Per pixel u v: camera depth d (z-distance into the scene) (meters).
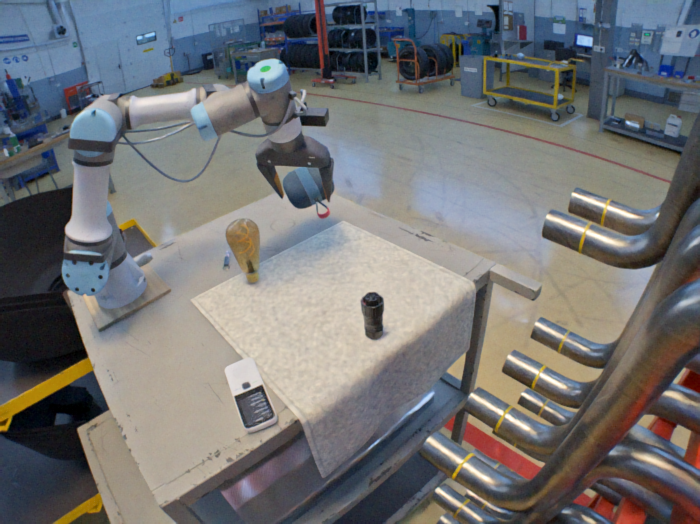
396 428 0.944
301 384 0.607
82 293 0.625
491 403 0.569
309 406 0.574
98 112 0.513
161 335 0.718
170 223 3.377
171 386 0.614
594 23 4.648
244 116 0.613
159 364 0.656
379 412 0.719
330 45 8.529
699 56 5.997
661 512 0.489
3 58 9.160
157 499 0.443
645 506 0.504
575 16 7.153
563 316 2.087
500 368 1.849
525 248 2.666
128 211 3.696
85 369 0.993
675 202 0.383
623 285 2.235
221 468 0.491
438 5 9.581
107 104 0.566
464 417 1.104
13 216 1.269
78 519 1.254
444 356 0.801
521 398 0.868
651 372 0.231
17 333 0.837
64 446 1.082
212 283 0.848
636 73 4.099
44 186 4.882
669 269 0.292
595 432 0.289
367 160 4.190
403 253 0.882
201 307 0.776
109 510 0.771
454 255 0.868
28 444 1.047
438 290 0.770
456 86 7.257
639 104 6.470
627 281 2.261
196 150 5.079
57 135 3.512
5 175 3.260
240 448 0.519
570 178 3.579
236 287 0.823
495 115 5.455
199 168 4.469
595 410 0.290
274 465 0.755
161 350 0.685
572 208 0.604
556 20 7.525
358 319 0.721
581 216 0.601
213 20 13.356
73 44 10.285
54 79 10.308
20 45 9.310
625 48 6.687
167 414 0.566
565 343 0.658
